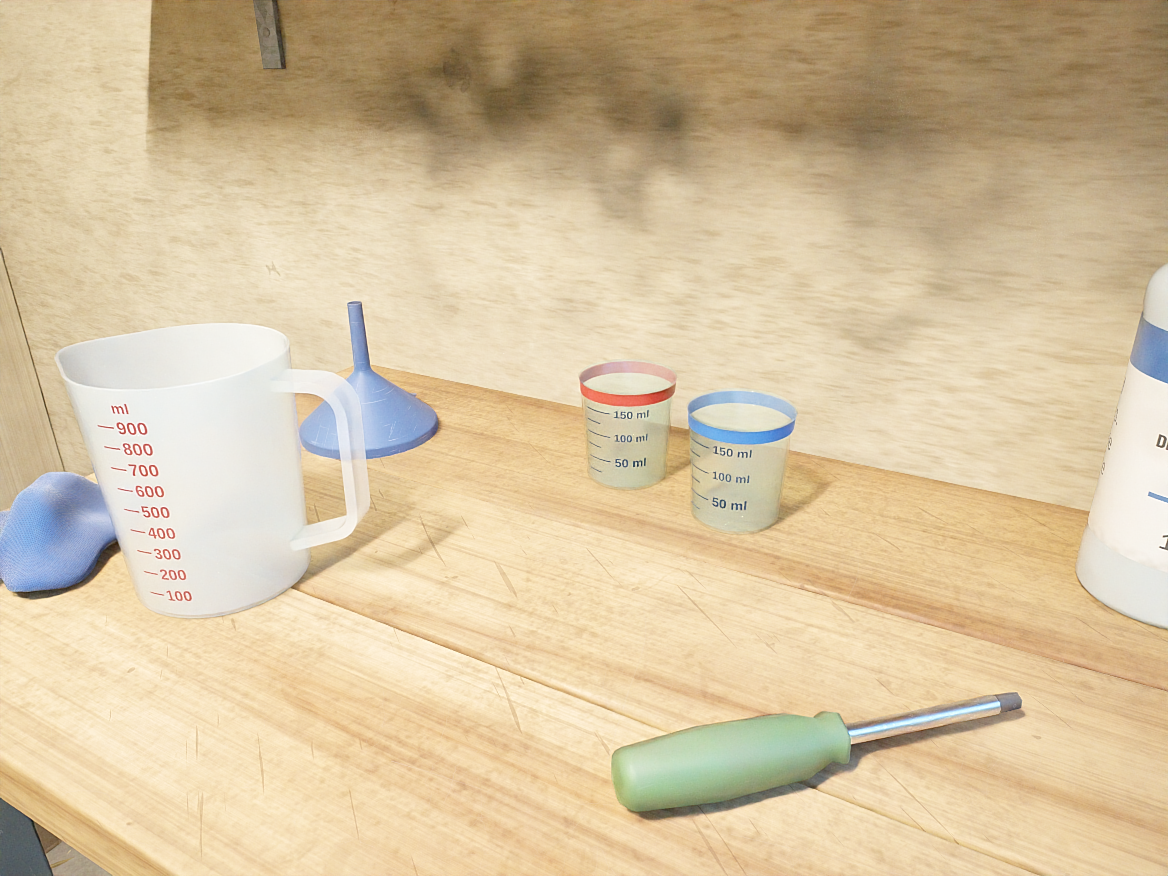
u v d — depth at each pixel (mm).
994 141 522
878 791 356
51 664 437
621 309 695
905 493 593
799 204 594
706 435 522
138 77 880
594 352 723
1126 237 506
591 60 632
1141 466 436
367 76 737
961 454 600
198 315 972
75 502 540
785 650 440
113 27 872
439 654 440
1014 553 521
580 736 386
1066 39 487
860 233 581
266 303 907
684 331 674
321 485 615
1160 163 486
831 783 360
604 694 411
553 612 472
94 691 418
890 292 585
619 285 688
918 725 370
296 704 408
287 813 349
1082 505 573
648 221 655
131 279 1011
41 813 379
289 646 448
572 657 437
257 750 381
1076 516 561
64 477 544
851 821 342
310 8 741
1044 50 494
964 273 557
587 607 476
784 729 350
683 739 342
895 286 582
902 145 549
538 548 533
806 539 539
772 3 557
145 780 366
